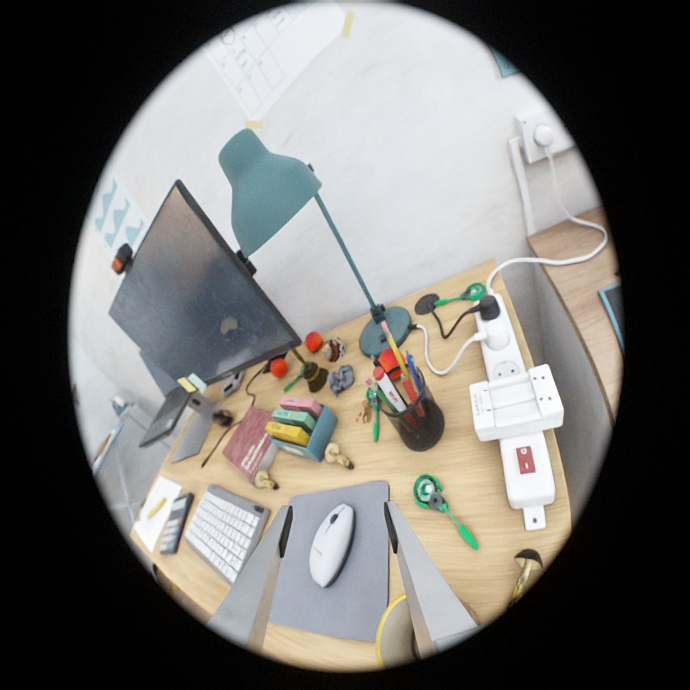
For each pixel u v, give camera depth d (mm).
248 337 523
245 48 456
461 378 436
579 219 472
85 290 1160
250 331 510
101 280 1063
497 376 358
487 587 240
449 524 309
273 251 763
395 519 140
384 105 486
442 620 77
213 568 469
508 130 453
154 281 488
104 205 783
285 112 530
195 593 461
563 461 713
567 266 429
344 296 805
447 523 311
